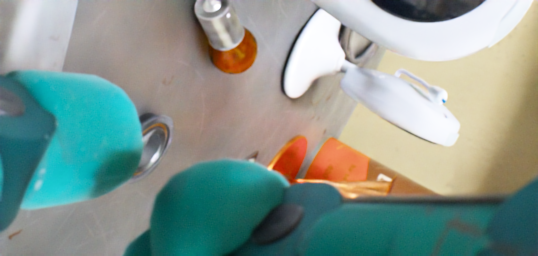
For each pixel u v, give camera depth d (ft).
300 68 1.090
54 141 0.218
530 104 1.739
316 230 0.165
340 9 0.447
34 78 0.235
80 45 0.544
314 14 1.092
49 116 0.219
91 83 0.260
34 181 0.211
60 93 0.233
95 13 0.544
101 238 0.742
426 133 0.936
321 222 0.168
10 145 0.187
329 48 1.112
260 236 0.182
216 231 0.188
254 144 1.132
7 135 0.186
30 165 0.201
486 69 1.850
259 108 1.064
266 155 1.240
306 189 0.200
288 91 1.116
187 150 0.863
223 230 0.188
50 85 0.234
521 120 1.729
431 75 1.918
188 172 0.217
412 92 0.978
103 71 0.594
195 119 0.840
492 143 1.735
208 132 0.903
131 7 0.591
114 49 0.595
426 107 0.947
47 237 0.625
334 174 1.579
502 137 1.730
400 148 1.848
